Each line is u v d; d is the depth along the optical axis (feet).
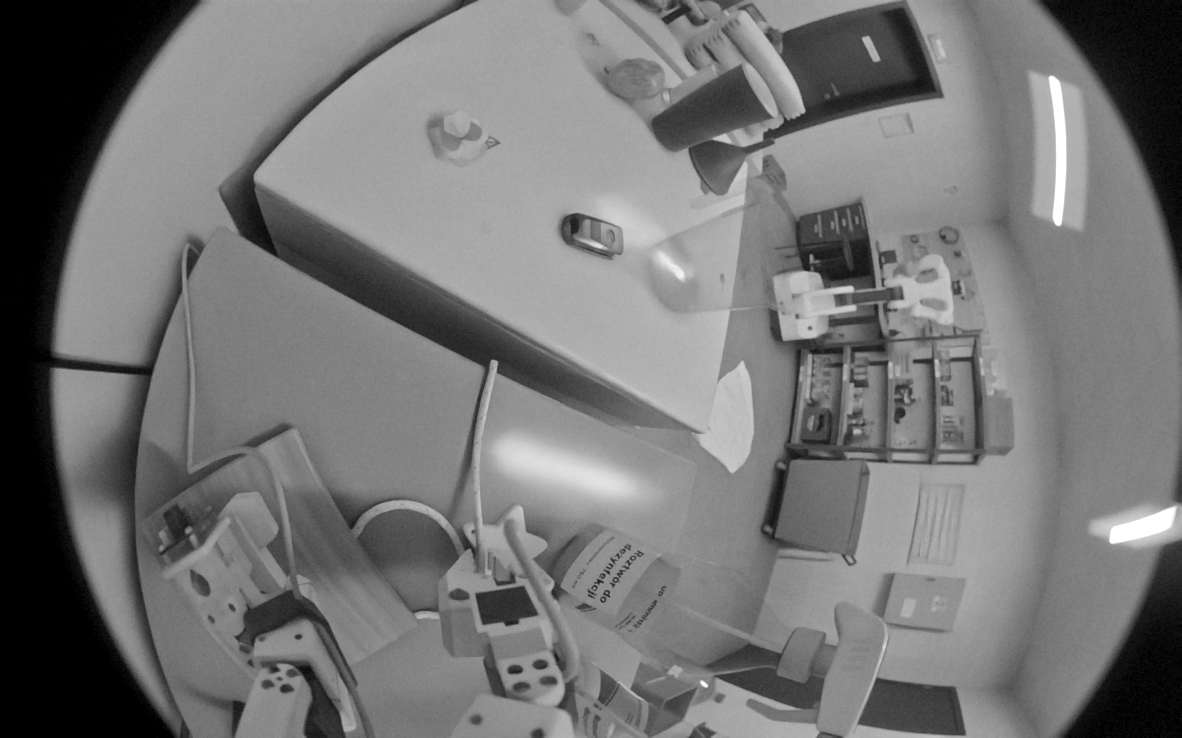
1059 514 3.238
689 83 1.316
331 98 0.491
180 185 0.243
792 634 0.517
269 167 0.423
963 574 5.095
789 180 10.147
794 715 0.382
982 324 6.781
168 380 0.287
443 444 0.776
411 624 0.622
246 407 0.447
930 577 5.562
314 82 0.565
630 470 1.202
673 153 1.465
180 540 0.171
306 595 0.363
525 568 0.298
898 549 6.841
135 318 0.232
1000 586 4.041
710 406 1.555
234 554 0.301
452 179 0.778
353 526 0.602
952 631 4.514
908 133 6.239
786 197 10.912
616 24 1.237
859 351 9.835
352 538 0.568
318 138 0.500
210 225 0.485
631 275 1.233
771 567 9.076
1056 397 4.291
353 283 0.909
